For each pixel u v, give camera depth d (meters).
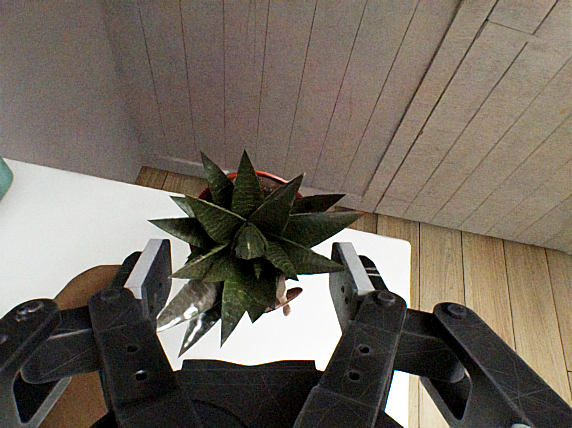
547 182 1.131
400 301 0.121
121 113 1.159
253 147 1.246
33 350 0.100
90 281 0.330
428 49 0.873
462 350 0.103
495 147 1.056
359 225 1.382
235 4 0.862
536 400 0.088
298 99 1.054
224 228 0.155
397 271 0.366
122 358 0.087
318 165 1.264
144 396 0.078
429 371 0.118
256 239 0.132
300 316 0.337
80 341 0.111
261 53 0.955
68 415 0.282
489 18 0.782
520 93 0.908
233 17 0.889
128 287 0.123
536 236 1.355
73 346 0.110
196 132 1.232
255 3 0.853
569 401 1.164
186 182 1.397
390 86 0.970
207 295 0.150
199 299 0.148
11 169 0.377
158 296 0.140
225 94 1.083
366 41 0.883
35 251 0.341
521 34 0.796
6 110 0.702
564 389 1.179
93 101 0.989
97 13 0.925
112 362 0.086
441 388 0.116
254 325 0.329
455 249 1.374
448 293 1.292
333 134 1.139
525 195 1.192
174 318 0.142
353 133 1.123
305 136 1.165
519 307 1.292
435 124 1.026
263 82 1.027
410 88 0.965
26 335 0.100
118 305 0.113
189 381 0.090
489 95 0.927
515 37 0.803
